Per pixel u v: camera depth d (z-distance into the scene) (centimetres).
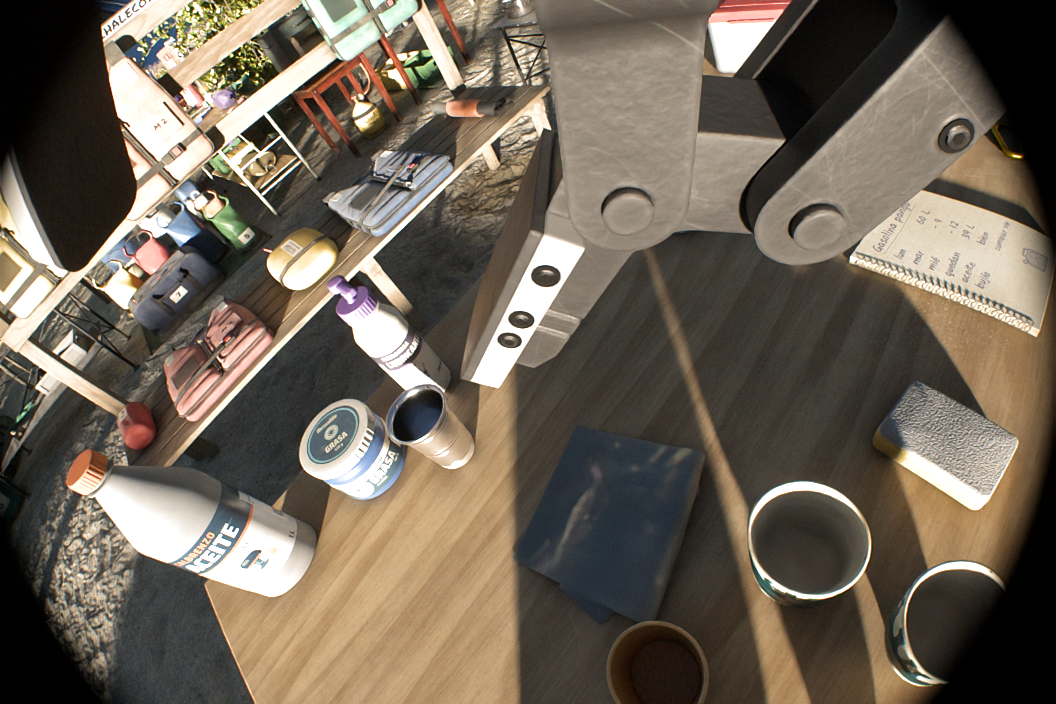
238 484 184.4
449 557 49.8
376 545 54.1
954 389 39.4
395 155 194.9
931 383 40.7
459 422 53.7
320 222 200.4
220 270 312.9
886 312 46.7
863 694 29.7
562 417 54.8
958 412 35.5
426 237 240.4
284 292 174.8
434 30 209.4
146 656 149.1
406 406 53.3
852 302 48.9
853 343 46.2
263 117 480.2
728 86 5.1
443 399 50.0
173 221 314.4
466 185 257.1
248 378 151.4
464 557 49.2
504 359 7.2
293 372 215.2
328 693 45.3
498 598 45.2
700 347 53.3
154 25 136.6
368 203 175.6
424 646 44.9
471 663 42.4
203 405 146.2
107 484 38.3
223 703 128.0
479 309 8.0
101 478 37.4
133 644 154.7
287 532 53.2
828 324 48.7
